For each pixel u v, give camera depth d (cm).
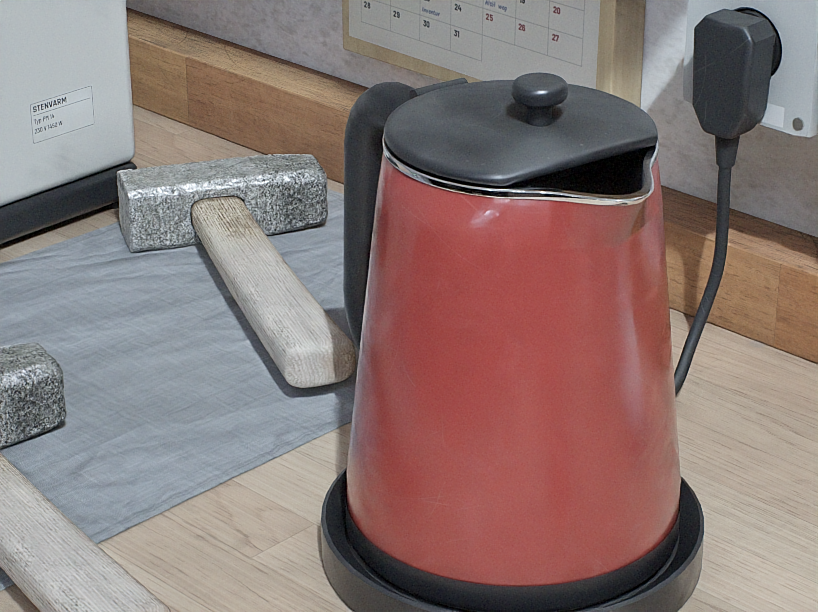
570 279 84.0
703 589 94.2
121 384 112.3
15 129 125.7
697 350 116.0
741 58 102.8
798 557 96.6
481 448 86.6
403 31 131.1
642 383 87.7
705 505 100.9
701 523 95.2
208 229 123.6
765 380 112.7
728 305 117.5
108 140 131.5
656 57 121.3
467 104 88.3
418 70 131.4
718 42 103.5
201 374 113.4
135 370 113.8
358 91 138.8
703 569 95.7
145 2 154.7
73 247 128.9
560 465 86.8
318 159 139.1
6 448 105.9
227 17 148.4
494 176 82.6
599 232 83.0
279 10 144.1
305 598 93.7
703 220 118.9
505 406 85.8
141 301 121.8
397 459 89.0
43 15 124.5
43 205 129.2
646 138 86.3
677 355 115.4
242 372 113.5
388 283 87.4
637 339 86.7
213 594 94.0
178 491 102.0
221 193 127.3
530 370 85.2
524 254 83.4
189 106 147.4
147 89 150.3
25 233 129.0
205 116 146.4
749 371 113.7
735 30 102.6
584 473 87.2
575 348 85.1
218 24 149.4
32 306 121.2
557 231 83.1
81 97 128.7
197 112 146.9
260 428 107.8
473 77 128.1
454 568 89.0
